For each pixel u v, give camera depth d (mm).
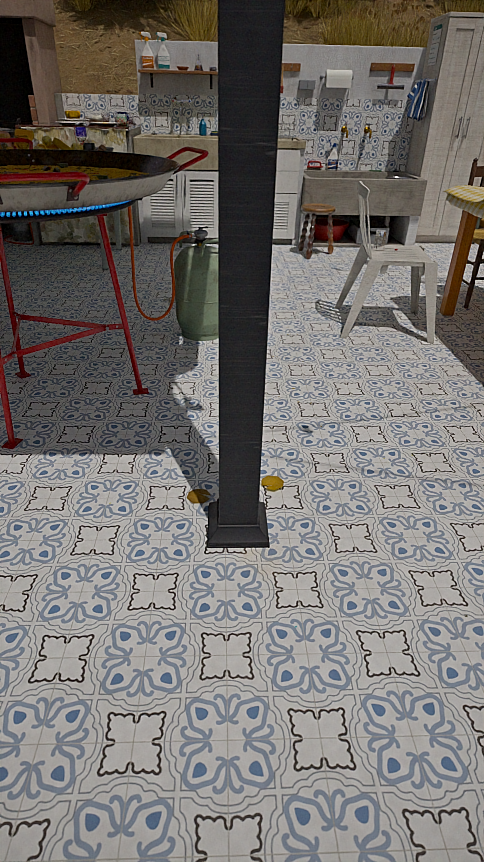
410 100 4829
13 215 1535
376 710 1160
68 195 1447
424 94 4584
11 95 4848
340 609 1390
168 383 2481
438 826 975
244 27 926
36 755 1067
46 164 2273
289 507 1737
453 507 1753
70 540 1587
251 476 1472
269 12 915
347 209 4673
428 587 1460
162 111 4815
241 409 1352
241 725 1126
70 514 1687
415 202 4659
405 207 4679
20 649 1271
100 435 2086
